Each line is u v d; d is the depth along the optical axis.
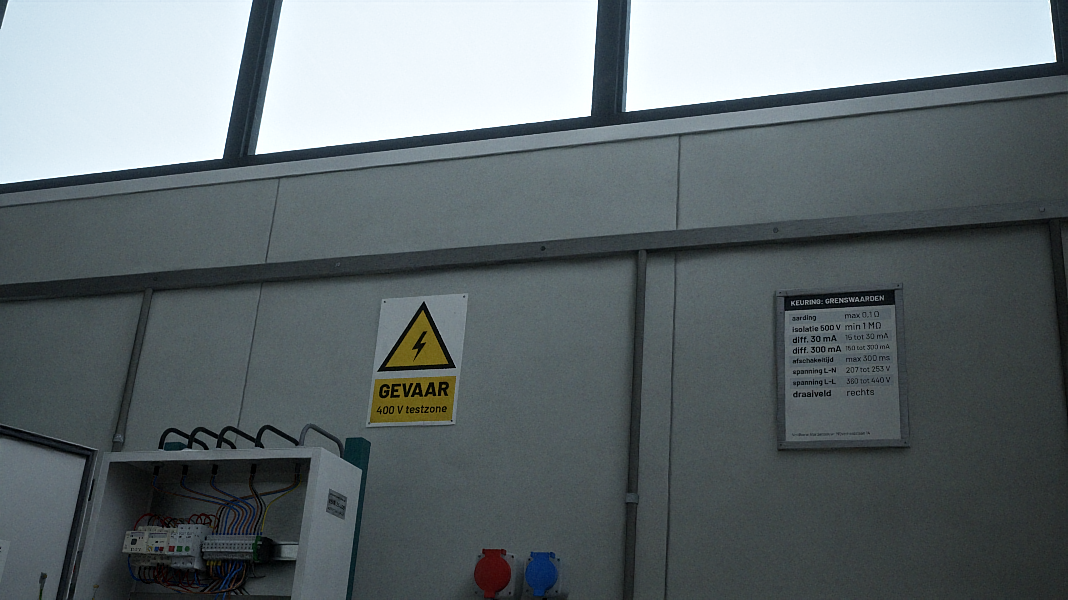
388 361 2.648
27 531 2.292
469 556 2.417
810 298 2.377
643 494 2.347
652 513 2.327
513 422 2.497
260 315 2.815
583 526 2.363
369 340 2.690
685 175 2.584
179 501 2.515
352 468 2.381
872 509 2.194
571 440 2.439
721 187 2.544
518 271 2.630
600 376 2.472
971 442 2.182
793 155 2.517
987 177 2.360
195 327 2.865
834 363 2.312
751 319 2.410
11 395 2.973
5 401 2.972
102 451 2.817
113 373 2.894
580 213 2.634
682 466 2.342
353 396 2.648
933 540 2.140
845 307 2.347
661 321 2.473
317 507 2.243
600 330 2.511
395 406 2.600
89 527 2.377
